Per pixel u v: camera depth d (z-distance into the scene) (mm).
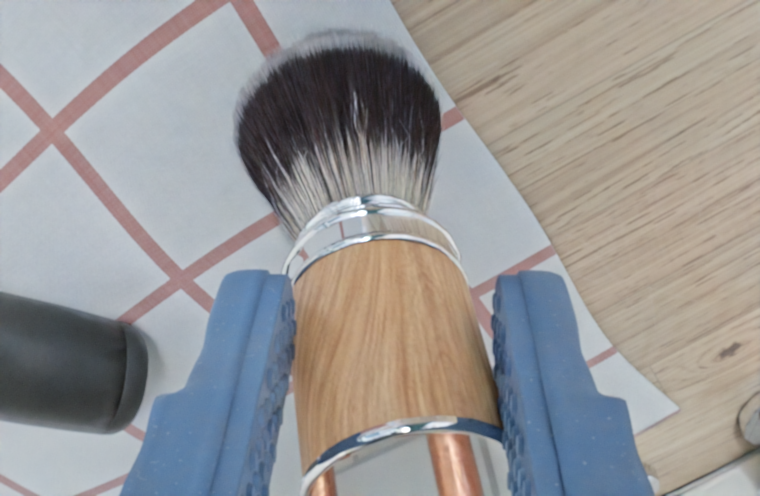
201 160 216
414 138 181
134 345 234
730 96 227
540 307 129
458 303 146
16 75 192
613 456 100
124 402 231
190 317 253
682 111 228
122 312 248
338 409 128
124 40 191
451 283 149
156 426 107
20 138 203
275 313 130
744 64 220
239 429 107
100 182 216
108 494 311
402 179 173
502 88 216
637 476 97
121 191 219
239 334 125
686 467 362
